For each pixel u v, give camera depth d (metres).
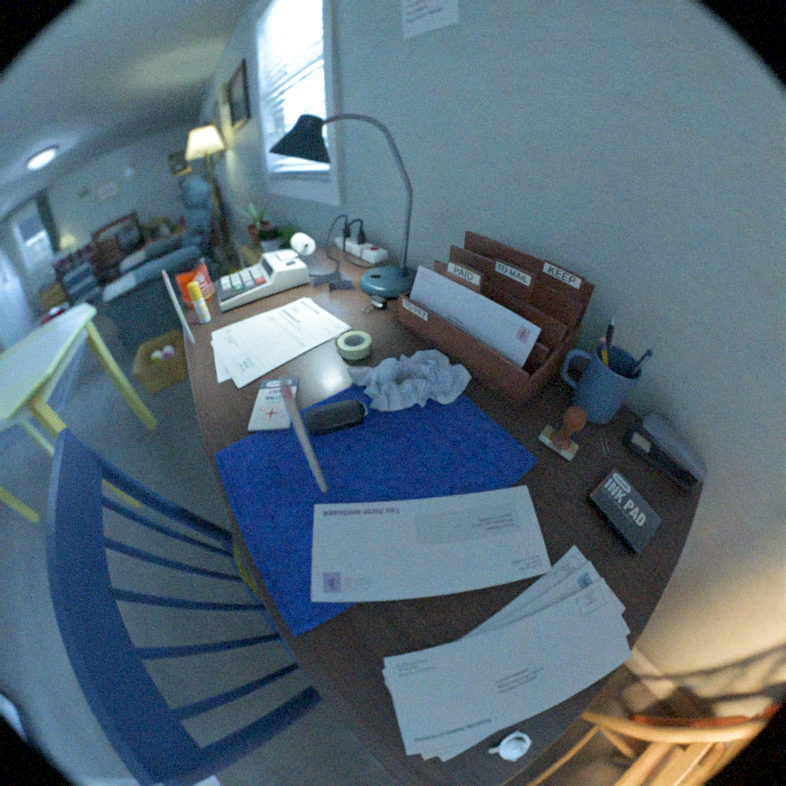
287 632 0.212
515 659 0.184
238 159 1.744
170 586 0.772
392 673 0.184
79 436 1.221
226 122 1.650
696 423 0.304
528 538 0.268
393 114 0.514
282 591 0.237
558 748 0.365
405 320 0.531
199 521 0.449
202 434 0.374
